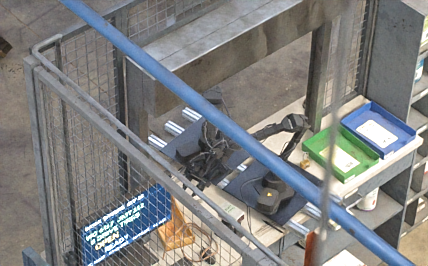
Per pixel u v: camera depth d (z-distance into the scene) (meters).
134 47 3.335
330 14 5.670
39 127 4.918
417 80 6.554
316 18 5.608
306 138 6.436
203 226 5.968
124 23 5.029
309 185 2.969
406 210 7.330
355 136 6.416
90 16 3.433
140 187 5.551
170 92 5.155
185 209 6.047
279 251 6.092
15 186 7.552
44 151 4.990
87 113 4.527
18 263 7.106
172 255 5.829
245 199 6.041
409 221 7.358
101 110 4.426
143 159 4.358
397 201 6.833
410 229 7.329
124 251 5.773
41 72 4.689
